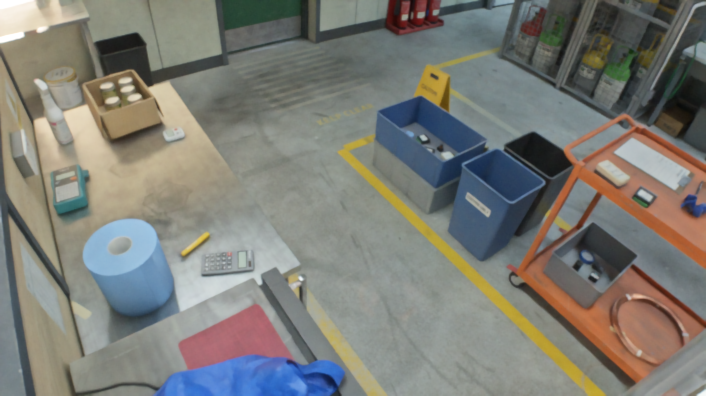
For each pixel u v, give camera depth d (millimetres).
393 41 4571
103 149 1627
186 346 893
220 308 971
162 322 932
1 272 706
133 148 1641
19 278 797
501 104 3739
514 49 4295
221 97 3541
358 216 2632
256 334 927
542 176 2237
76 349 996
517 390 1877
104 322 1096
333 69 4010
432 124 2892
